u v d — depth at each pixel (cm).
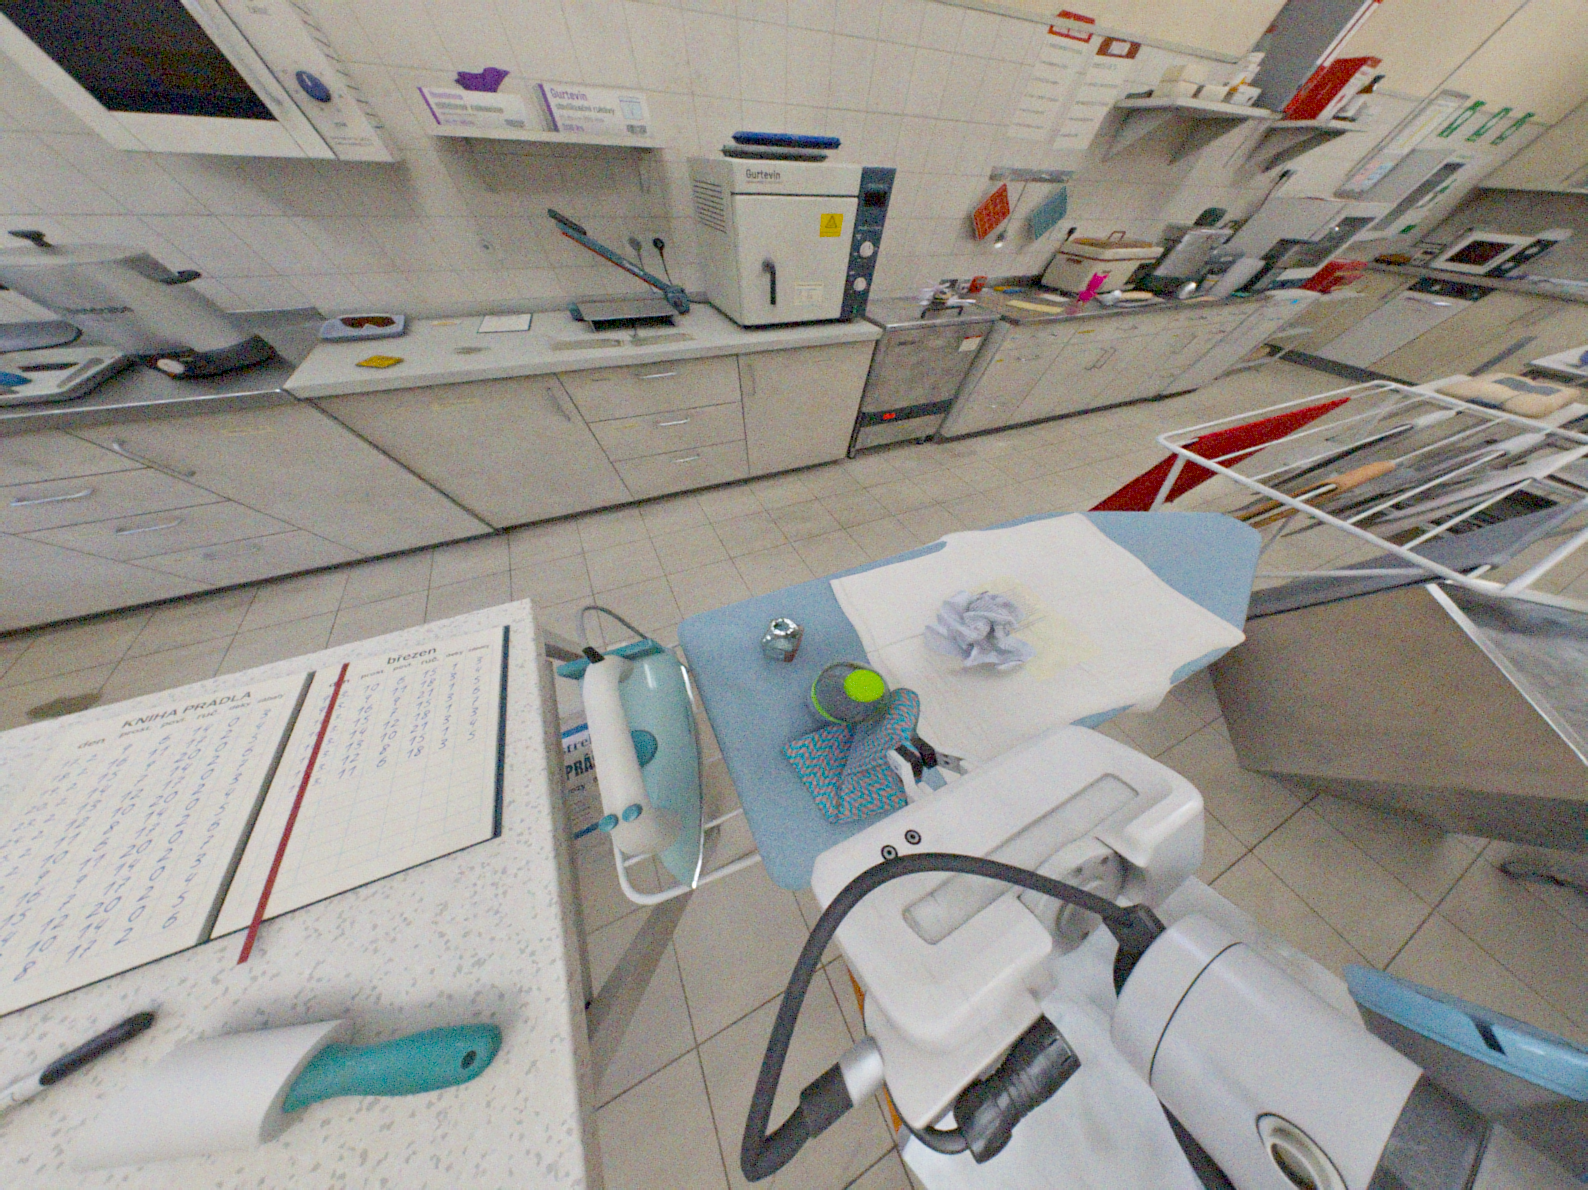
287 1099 22.9
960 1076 11.0
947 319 150.3
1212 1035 9.9
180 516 105.9
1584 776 65.6
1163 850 15.3
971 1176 23.5
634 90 99.3
